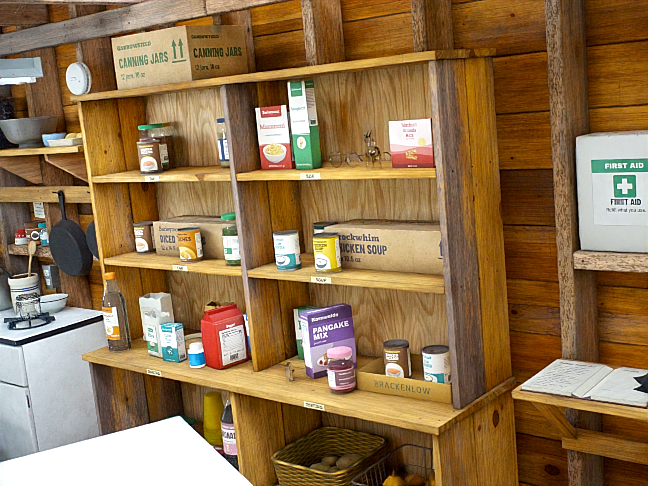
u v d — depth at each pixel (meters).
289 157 2.603
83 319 3.608
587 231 2.277
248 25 3.048
